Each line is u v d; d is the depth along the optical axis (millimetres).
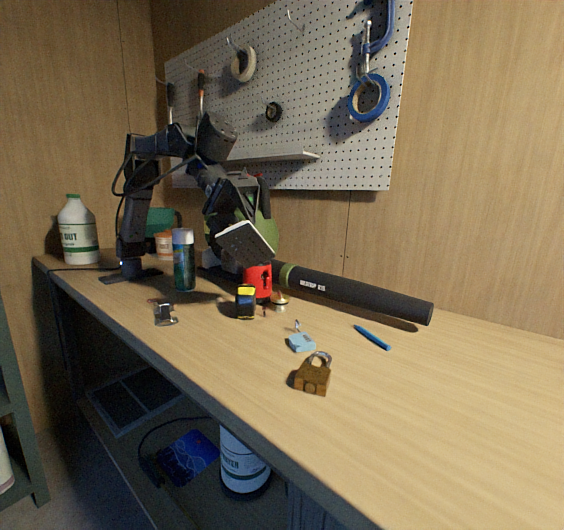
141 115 1450
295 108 923
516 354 544
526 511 263
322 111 862
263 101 1003
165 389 1418
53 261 1107
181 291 817
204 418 1253
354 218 884
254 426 349
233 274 920
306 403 391
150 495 930
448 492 277
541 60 563
